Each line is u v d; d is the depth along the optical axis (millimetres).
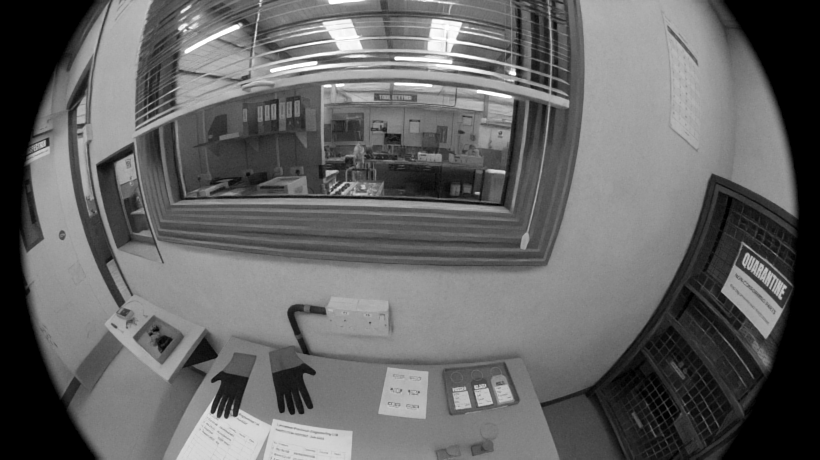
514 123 407
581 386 869
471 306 523
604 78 290
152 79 245
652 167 362
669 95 266
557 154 358
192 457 162
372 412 435
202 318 590
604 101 313
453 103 9378
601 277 503
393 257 440
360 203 447
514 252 436
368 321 481
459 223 433
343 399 459
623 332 658
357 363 573
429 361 623
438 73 264
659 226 435
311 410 413
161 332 488
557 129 334
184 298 552
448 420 420
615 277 508
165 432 383
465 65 8577
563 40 261
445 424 409
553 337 604
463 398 473
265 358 527
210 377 401
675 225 434
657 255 483
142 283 549
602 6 207
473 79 266
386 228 425
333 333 567
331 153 4357
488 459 311
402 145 4339
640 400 558
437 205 457
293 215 423
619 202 407
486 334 572
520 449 319
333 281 489
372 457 323
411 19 5368
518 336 586
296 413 395
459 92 9139
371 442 359
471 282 491
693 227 438
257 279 493
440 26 5693
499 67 8093
